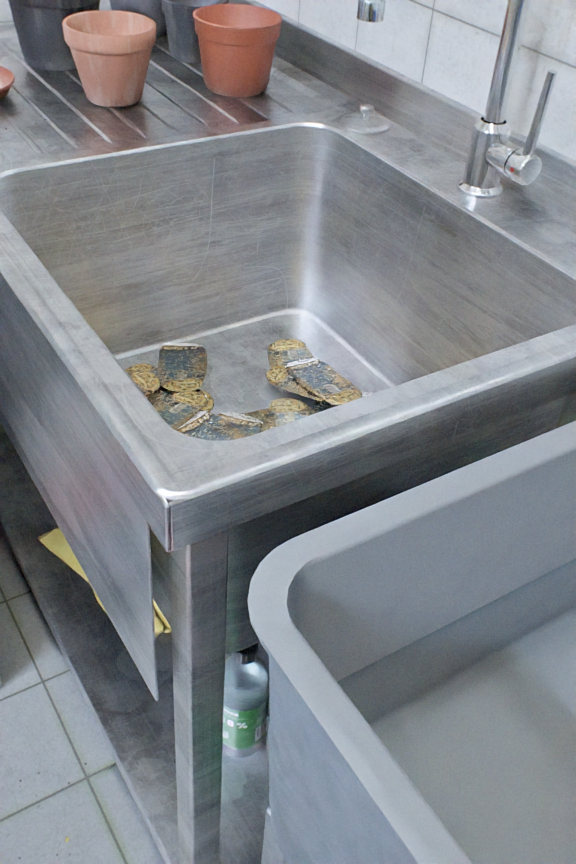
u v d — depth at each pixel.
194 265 1.185
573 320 0.888
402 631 0.732
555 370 0.756
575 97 0.931
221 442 0.639
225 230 1.181
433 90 1.104
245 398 1.143
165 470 0.611
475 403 0.718
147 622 0.748
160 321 1.204
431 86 1.115
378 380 1.193
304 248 1.257
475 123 0.974
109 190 1.058
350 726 0.509
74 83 1.235
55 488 0.922
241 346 1.236
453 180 1.038
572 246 0.923
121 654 1.313
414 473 0.806
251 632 0.823
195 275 1.194
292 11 1.326
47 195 1.020
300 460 0.635
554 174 0.966
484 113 0.968
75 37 1.097
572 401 1.065
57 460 0.871
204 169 1.113
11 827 1.299
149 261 1.143
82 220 1.060
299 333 1.271
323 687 0.528
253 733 1.157
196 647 0.724
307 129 1.158
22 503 1.545
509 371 0.731
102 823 1.313
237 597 0.774
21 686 1.485
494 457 0.706
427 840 0.460
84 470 0.783
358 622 0.685
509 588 0.799
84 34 1.088
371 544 0.634
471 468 0.694
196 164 1.103
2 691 1.475
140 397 0.675
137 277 1.146
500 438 0.854
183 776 0.875
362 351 1.227
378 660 0.736
